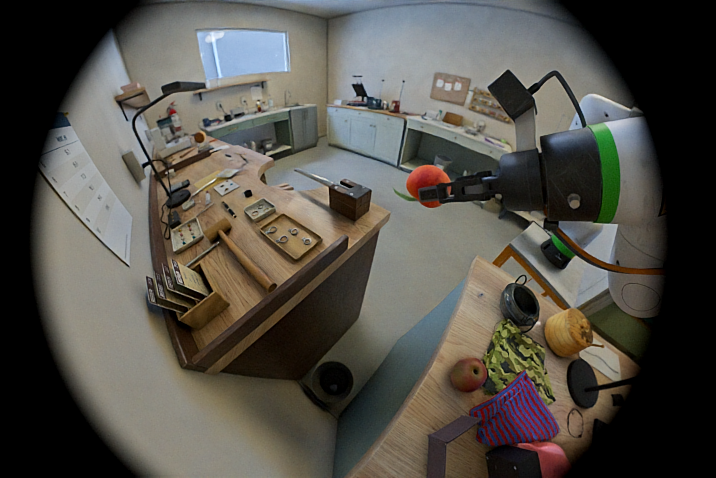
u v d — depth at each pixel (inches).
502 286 15.11
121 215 9.28
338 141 131.69
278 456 6.79
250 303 12.68
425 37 68.08
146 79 43.41
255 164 30.57
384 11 67.64
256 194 23.17
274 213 20.32
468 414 7.94
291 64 97.49
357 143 121.91
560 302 16.13
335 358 39.51
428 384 9.73
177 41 42.85
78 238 4.00
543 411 6.24
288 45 86.24
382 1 59.05
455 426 7.00
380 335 43.96
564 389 7.31
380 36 81.16
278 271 14.93
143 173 16.95
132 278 7.57
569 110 44.76
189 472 2.40
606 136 2.39
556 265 19.29
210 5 40.53
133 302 6.49
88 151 6.27
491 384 8.92
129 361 3.93
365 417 15.02
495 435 6.20
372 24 77.49
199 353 8.13
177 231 17.50
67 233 3.35
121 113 17.48
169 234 16.31
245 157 32.58
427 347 16.01
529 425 5.98
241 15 54.37
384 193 90.95
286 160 118.85
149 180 24.01
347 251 17.08
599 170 2.80
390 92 105.28
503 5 33.80
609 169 2.49
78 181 4.70
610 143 2.31
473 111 80.49
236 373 12.55
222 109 84.53
